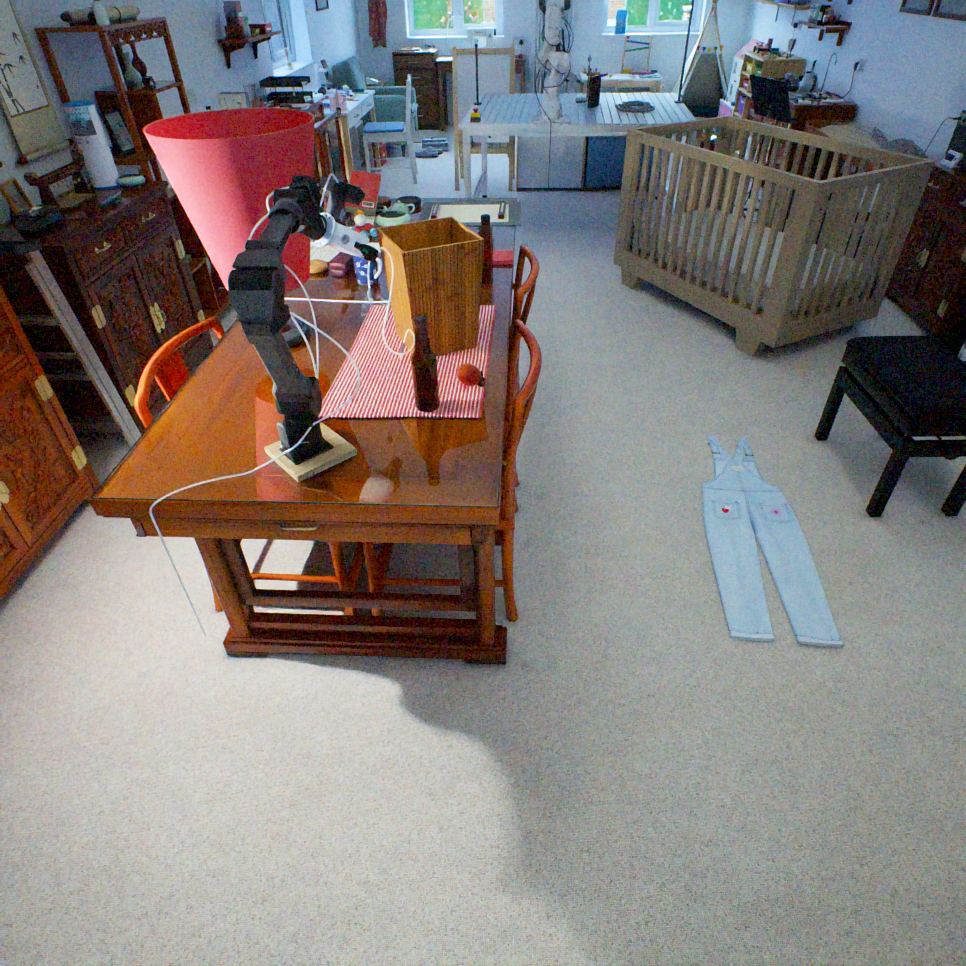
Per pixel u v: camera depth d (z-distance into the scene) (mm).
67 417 2729
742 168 3221
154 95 3156
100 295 2658
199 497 1370
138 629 2143
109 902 1518
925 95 4283
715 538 2412
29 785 1739
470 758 1777
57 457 2443
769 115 5059
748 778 1722
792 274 3147
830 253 3180
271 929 1470
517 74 8315
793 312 3376
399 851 1595
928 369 2394
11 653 2076
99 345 2677
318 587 2274
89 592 2273
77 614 2197
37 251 2171
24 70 2722
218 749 1810
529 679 1969
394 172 6727
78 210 2746
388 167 6273
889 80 4715
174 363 1965
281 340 1213
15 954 1441
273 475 1427
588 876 1544
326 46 6824
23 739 1843
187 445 1521
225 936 1461
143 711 1906
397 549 2414
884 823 1627
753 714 1866
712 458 2818
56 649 2085
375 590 2083
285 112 1734
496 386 1706
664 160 3673
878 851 1577
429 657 2005
